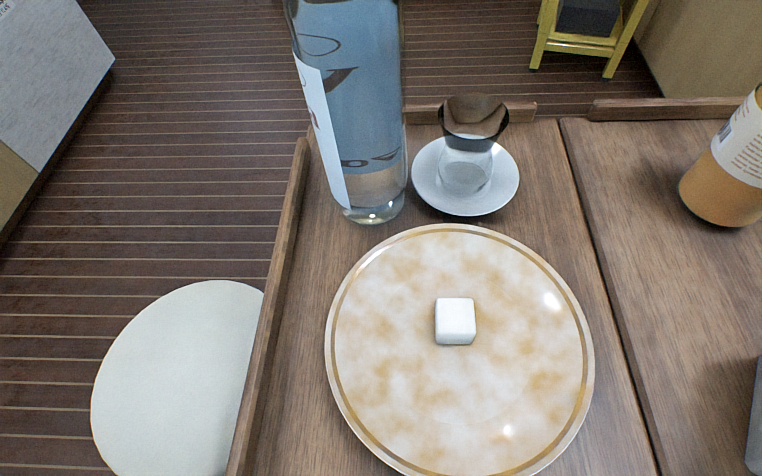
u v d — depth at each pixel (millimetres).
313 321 352
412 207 412
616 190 409
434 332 335
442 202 400
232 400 593
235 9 2081
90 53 1614
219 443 563
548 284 340
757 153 305
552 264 367
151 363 631
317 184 437
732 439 284
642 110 446
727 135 326
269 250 1263
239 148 1520
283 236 373
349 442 298
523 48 1761
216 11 2081
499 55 1743
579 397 289
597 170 424
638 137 446
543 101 1567
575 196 407
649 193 404
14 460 975
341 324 332
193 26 2014
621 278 356
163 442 568
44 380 1078
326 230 403
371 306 347
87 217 1378
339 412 310
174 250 1283
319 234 401
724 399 299
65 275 1255
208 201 1386
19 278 1259
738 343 320
